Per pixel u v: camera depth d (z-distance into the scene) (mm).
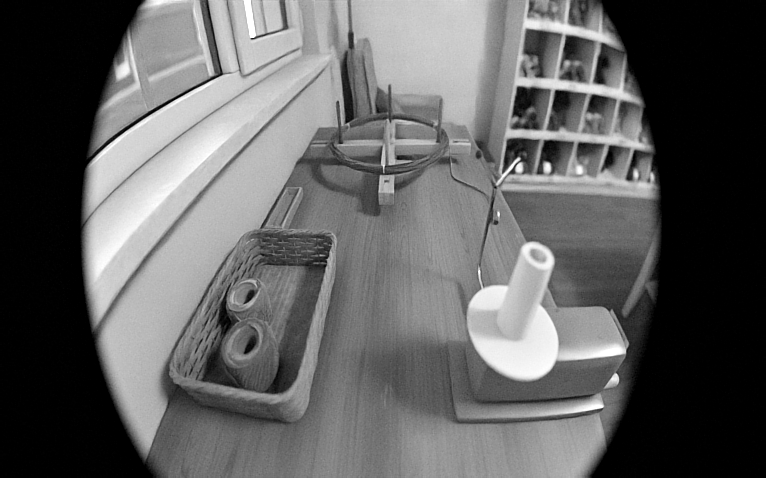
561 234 1777
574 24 1560
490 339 291
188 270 414
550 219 1903
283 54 909
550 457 285
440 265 529
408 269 526
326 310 442
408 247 572
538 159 2025
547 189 2160
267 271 530
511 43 1793
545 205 2033
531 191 2185
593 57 1624
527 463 285
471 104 2220
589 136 1878
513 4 1710
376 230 619
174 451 304
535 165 2054
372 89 1783
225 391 295
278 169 763
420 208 673
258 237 519
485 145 2266
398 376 378
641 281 1131
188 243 414
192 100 509
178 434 320
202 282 449
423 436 321
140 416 298
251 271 521
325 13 1218
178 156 408
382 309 462
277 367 373
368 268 533
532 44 1924
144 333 322
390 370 385
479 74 2096
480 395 319
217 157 412
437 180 769
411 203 691
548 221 1888
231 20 615
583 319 307
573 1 1598
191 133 488
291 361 393
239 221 569
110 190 334
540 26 1574
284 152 803
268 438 324
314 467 301
